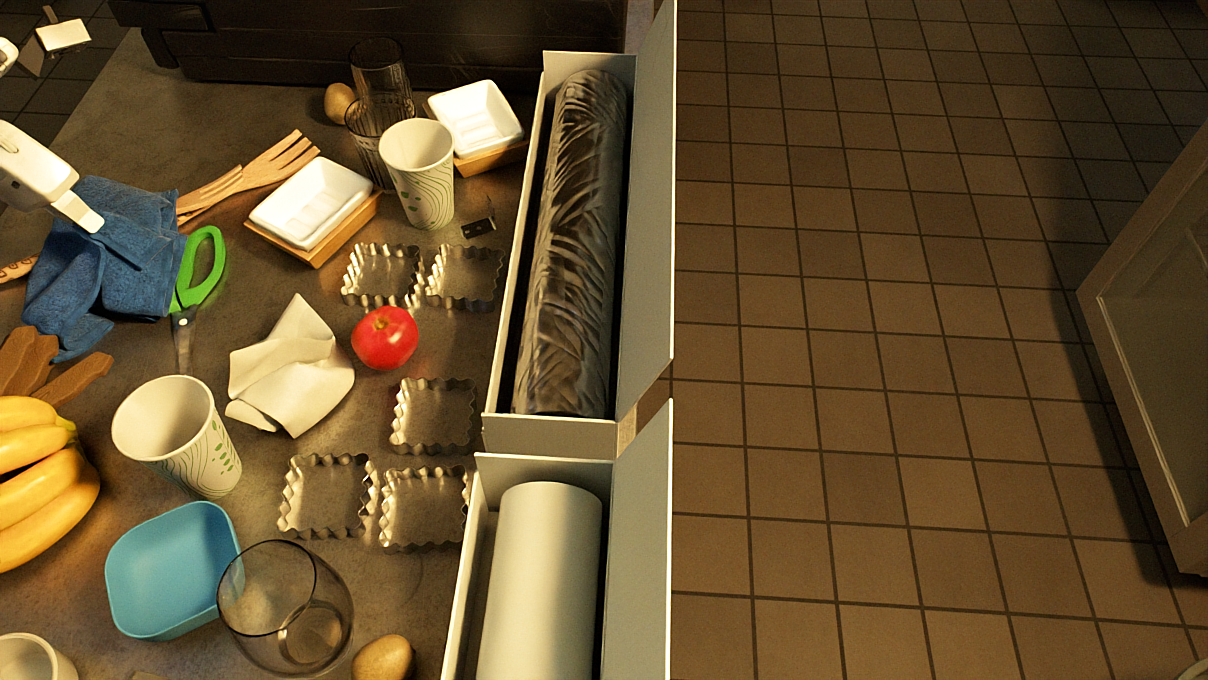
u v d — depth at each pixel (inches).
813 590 62.25
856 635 60.26
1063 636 60.23
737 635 60.28
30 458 27.30
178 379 27.48
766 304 78.66
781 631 60.44
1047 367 74.33
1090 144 92.26
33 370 31.11
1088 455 69.04
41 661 25.87
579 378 27.95
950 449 69.38
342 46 40.71
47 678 25.57
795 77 99.43
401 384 31.56
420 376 32.50
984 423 70.88
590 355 28.71
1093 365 74.46
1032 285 80.05
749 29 105.33
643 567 20.92
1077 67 100.64
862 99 96.96
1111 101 96.75
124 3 39.64
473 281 35.39
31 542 27.20
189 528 28.04
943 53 102.34
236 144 40.65
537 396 27.59
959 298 79.09
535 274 31.71
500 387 30.33
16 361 30.20
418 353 33.16
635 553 21.71
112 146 40.57
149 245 33.10
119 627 24.96
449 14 38.88
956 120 94.72
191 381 27.44
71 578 27.67
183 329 33.58
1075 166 90.12
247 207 38.05
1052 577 62.84
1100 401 72.19
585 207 32.63
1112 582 62.62
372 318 31.55
